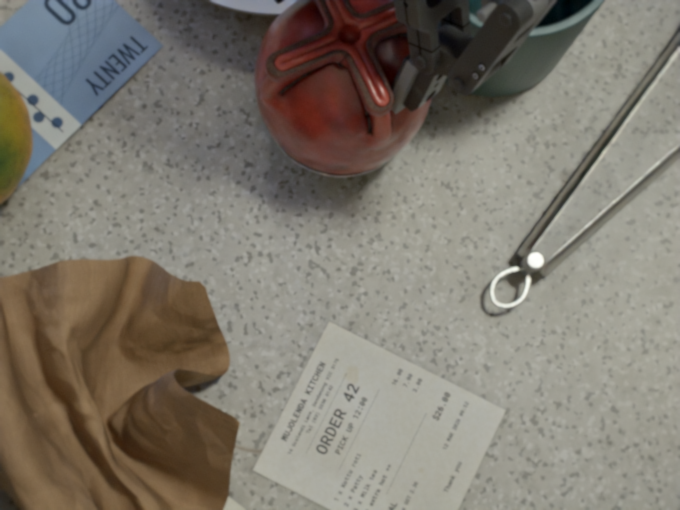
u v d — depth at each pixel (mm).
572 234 652
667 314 647
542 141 660
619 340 644
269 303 641
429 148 658
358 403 633
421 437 631
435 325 642
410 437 631
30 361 596
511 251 650
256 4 648
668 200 657
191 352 627
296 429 630
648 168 660
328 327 639
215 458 586
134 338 621
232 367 635
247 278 643
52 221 645
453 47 520
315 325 640
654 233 654
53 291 587
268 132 657
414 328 641
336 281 644
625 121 640
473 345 641
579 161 659
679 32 656
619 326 645
